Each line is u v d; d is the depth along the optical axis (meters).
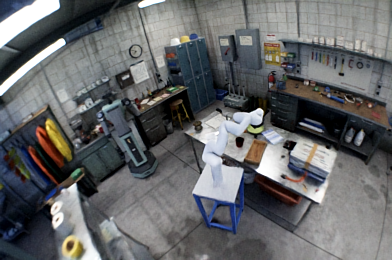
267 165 1.494
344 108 1.886
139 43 3.084
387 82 1.465
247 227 1.831
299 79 2.829
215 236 1.826
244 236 1.744
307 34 2.209
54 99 2.295
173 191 2.526
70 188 0.969
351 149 2.255
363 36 1.460
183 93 3.782
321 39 1.951
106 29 2.502
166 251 1.748
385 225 1.075
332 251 1.214
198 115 4.224
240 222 1.910
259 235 1.704
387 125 1.364
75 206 0.830
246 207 2.064
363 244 1.077
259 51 3.111
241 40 3.158
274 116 3.085
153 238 1.918
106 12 1.785
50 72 2.080
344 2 1.382
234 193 1.338
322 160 1.192
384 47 1.261
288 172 1.367
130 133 2.426
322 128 2.555
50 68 2.054
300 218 1.382
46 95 2.158
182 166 2.931
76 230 0.685
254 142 1.764
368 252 0.969
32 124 2.088
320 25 1.931
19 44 1.010
